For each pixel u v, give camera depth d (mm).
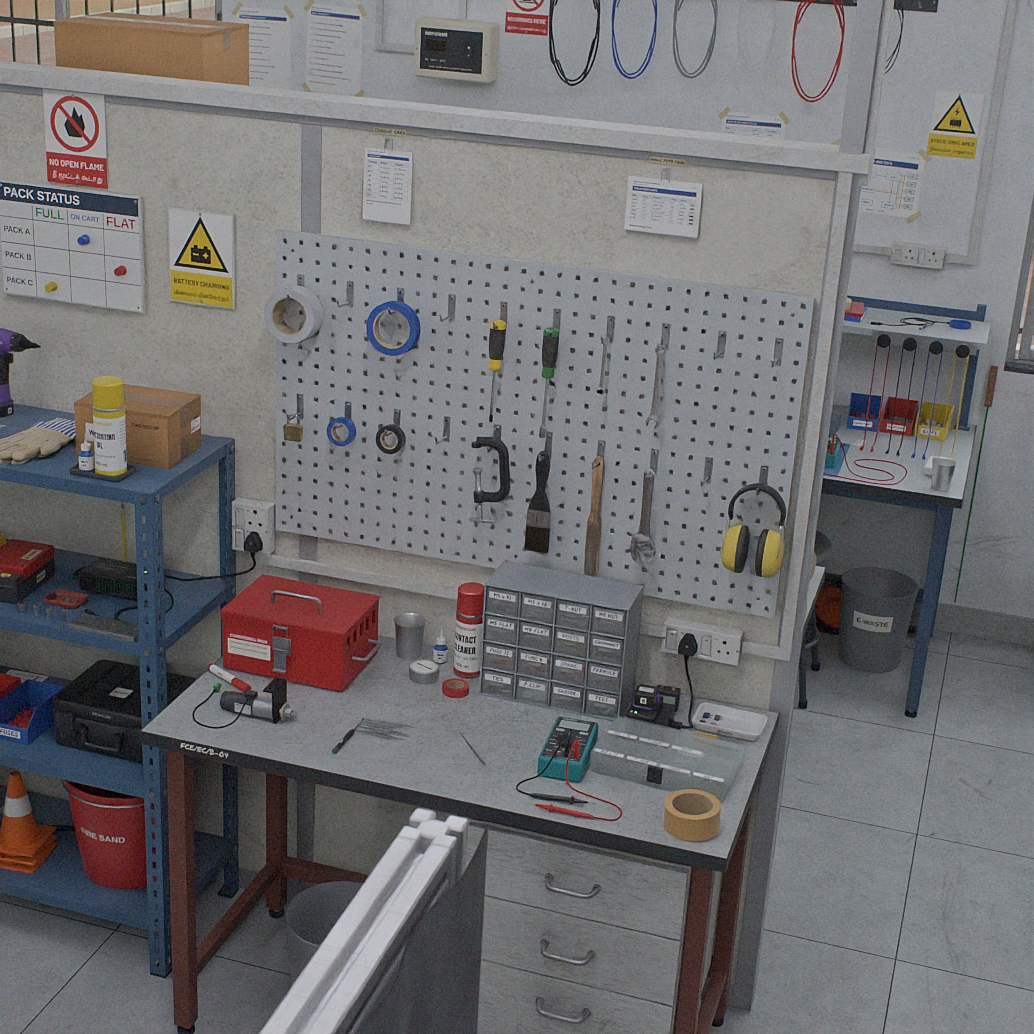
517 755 3355
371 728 3426
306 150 3480
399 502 3680
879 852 4524
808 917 4229
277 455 3735
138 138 3594
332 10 5782
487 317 3466
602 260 3368
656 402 3371
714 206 3260
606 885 3193
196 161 3570
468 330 3489
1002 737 5159
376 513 3708
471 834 3249
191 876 3554
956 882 4409
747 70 5421
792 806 4720
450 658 3737
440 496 3644
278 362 3654
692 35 5437
